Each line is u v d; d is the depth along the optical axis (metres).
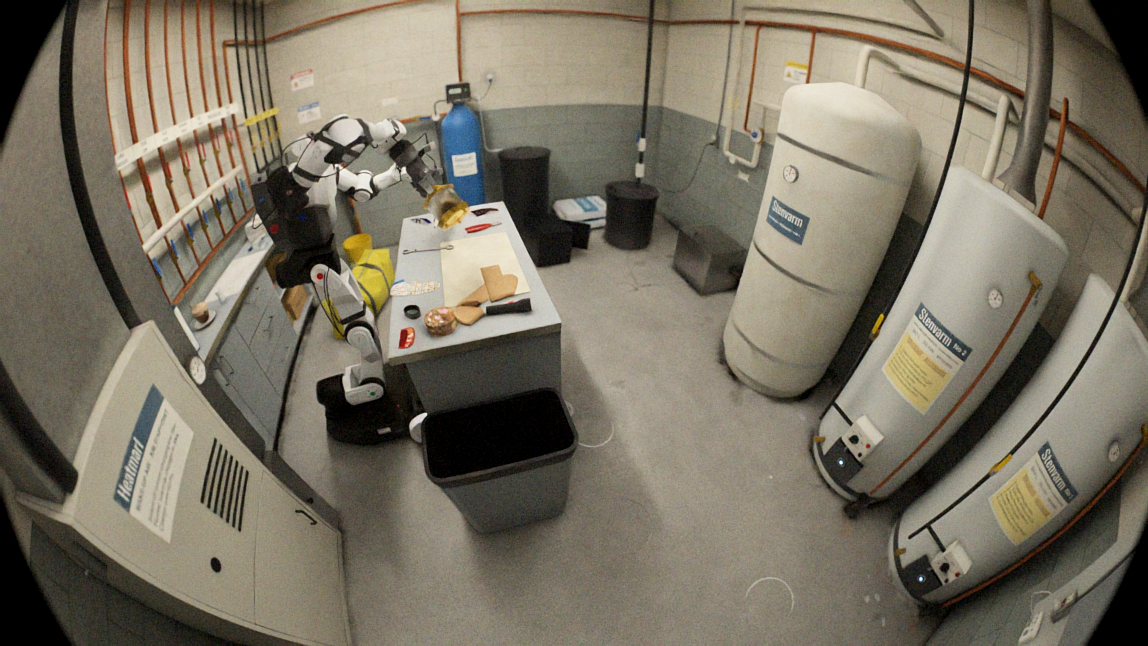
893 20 1.002
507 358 1.237
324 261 1.247
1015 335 0.669
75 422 0.204
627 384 2.152
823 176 1.285
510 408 1.312
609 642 1.085
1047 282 0.514
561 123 3.297
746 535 1.421
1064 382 0.429
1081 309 0.381
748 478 1.656
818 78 1.719
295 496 1.074
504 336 1.158
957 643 0.505
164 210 1.023
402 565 1.277
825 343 1.717
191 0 0.683
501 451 1.442
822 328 1.655
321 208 1.094
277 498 0.945
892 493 1.364
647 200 3.068
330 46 2.086
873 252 1.360
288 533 0.924
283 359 1.902
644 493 1.621
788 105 1.342
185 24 0.744
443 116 2.886
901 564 1.052
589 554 1.390
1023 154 0.531
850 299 1.532
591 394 2.091
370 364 1.626
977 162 0.947
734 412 1.985
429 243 1.615
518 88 2.952
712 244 2.756
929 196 1.292
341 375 1.675
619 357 2.323
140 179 0.790
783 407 1.999
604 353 2.348
